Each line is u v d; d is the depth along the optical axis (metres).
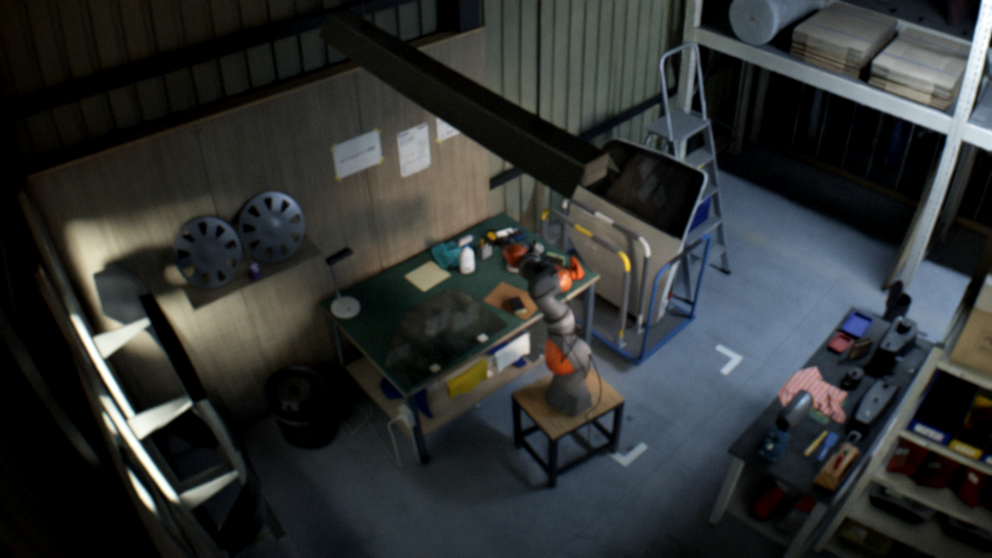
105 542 0.998
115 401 2.238
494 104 1.859
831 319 4.615
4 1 2.178
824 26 5.075
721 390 4.032
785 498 3.020
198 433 2.956
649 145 6.143
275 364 3.502
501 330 3.592
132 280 2.565
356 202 3.722
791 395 3.034
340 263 3.728
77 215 2.472
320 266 3.623
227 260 3.151
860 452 2.648
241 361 3.313
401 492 3.156
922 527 2.415
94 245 2.555
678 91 5.808
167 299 2.902
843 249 5.385
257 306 3.342
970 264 5.056
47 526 0.697
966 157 5.194
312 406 3.262
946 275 4.962
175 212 2.879
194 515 2.320
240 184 3.138
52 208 2.367
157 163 2.768
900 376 3.087
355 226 3.754
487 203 4.533
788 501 2.998
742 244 5.495
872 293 4.849
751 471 3.225
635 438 3.666
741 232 5.646
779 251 5.397
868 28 5.066
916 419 2.366
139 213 2.728
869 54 4.802
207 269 2.959
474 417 3.764
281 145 3.278
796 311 4.721
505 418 3.778
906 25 5.596
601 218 4.391
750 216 5.856
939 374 2.558
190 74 2.980
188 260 2.894
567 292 3.920
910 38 4.994
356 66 3.538
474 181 4.389
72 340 1.534
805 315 4.675
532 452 3.407
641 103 5.812
